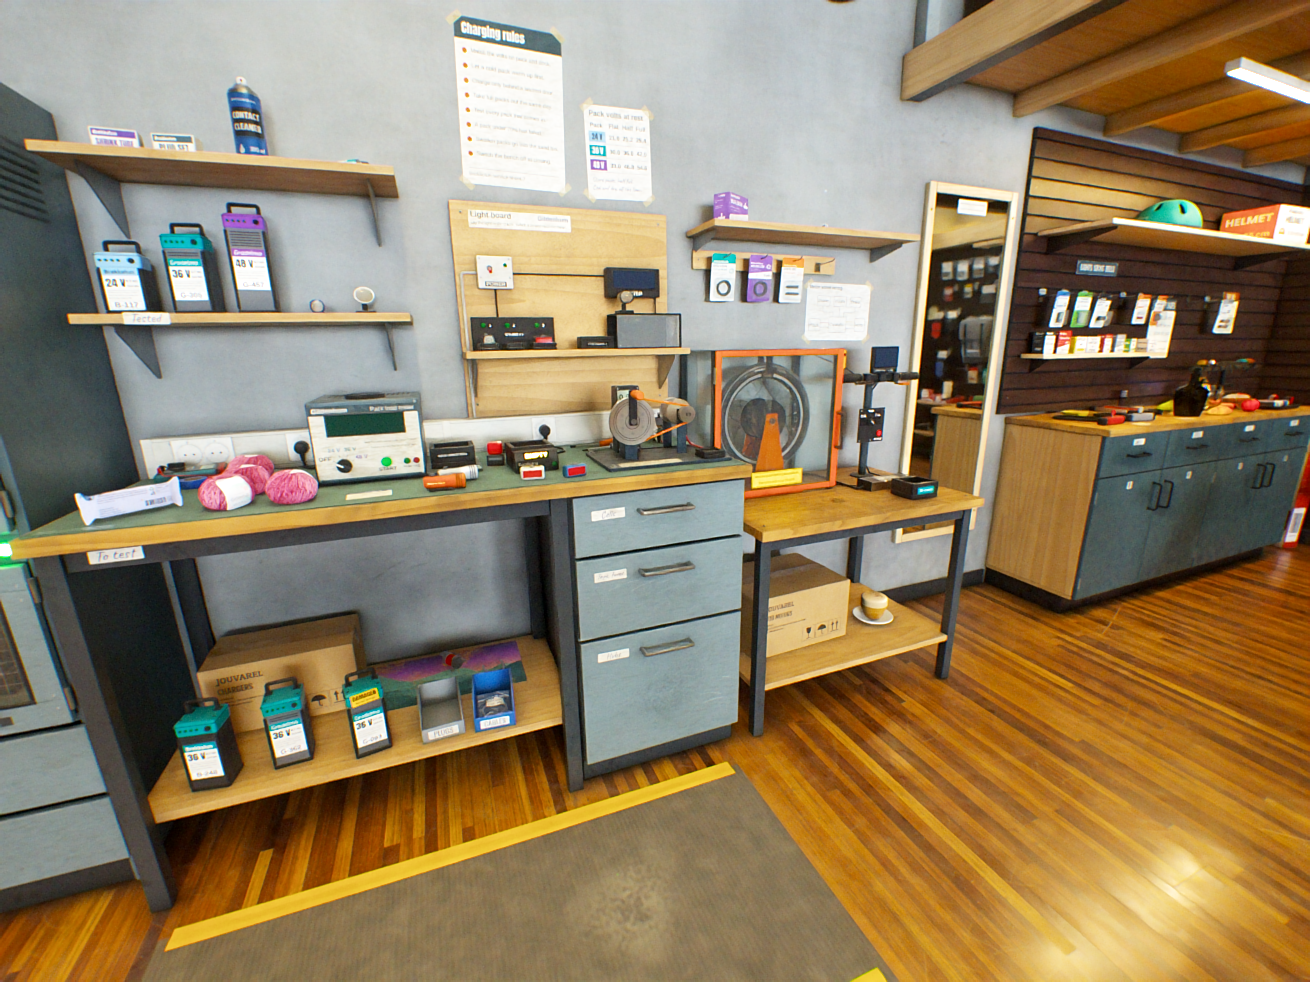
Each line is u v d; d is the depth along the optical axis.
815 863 1.315
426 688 1.552
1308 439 2.908
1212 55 1.882
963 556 1.917
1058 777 1.557
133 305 1.249
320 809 1.488
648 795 1.524
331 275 1.510
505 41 1.529
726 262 1.853
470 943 1.142
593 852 1.351
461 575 1.839
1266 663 2.075
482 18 1.497
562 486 1.294
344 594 1.716
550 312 1.726
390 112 1.472
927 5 1.918
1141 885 1.235
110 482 1.321
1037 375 2.606
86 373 1.272
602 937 1.152
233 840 1.391
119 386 1.396
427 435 1.631
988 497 2.710
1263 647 2.184
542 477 1.331
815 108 1.912
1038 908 1.193
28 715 1.093
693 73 1.735
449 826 1.433
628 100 1.684
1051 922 1.163
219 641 1.541
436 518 1.244
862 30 1.908
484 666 1.748
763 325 2.034
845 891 1.245
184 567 1.491
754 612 1.660
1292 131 2.565
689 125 1.769
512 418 1.711
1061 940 1.126
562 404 1.808
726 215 1.723
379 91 1.452
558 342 1.757
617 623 1.455
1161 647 2.205
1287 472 2.902
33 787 1.124
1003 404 2.566
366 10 1.401
